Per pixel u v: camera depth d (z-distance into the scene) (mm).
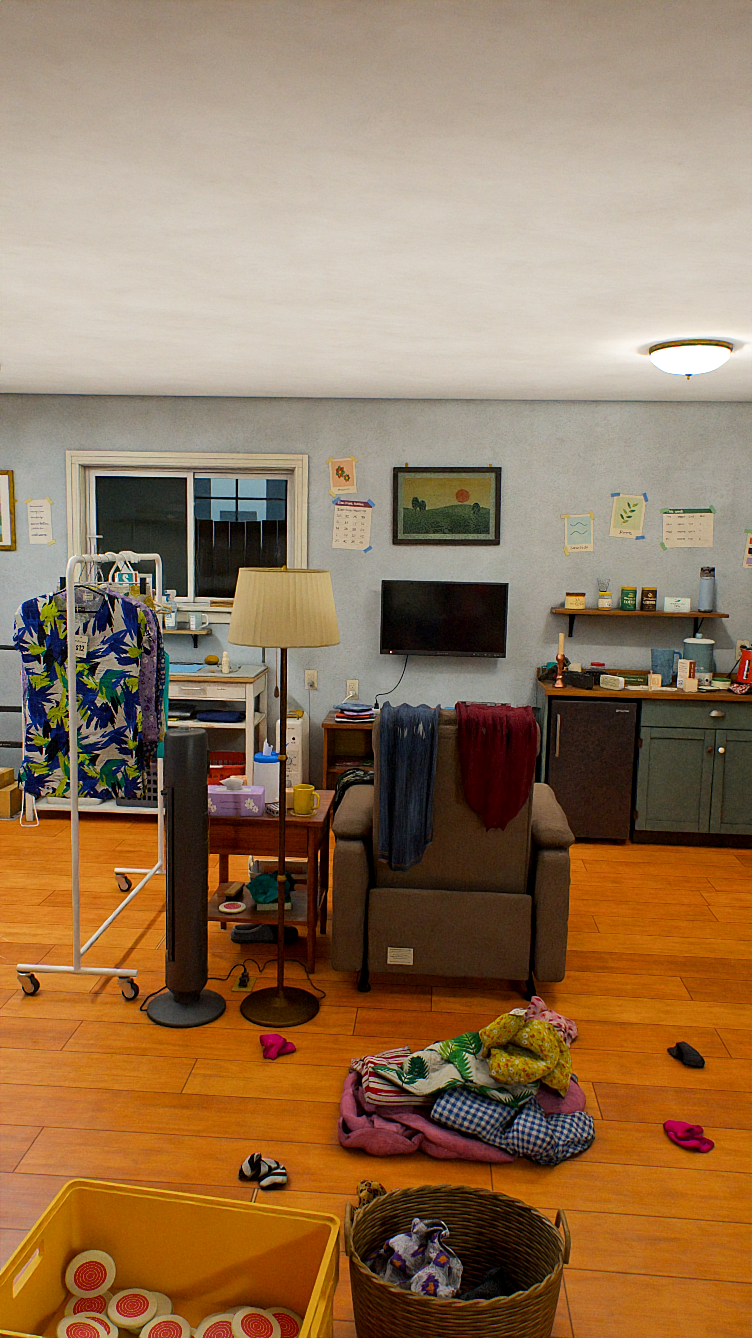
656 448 5409
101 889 4427
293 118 1902
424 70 1701
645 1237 2272
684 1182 2472
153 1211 2032
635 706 5120
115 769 3370
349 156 2081
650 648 5555
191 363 4538
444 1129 2598
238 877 4621
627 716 5130
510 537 5530
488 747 3213
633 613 5319
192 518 5722
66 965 3636
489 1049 2655
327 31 1580
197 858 3193
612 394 5174
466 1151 2519
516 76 1716
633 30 1559
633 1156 2571
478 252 2734
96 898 4315
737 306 3279
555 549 5521
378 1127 2576
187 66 1707
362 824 3434
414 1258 1956
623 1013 3355
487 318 3516
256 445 5566
